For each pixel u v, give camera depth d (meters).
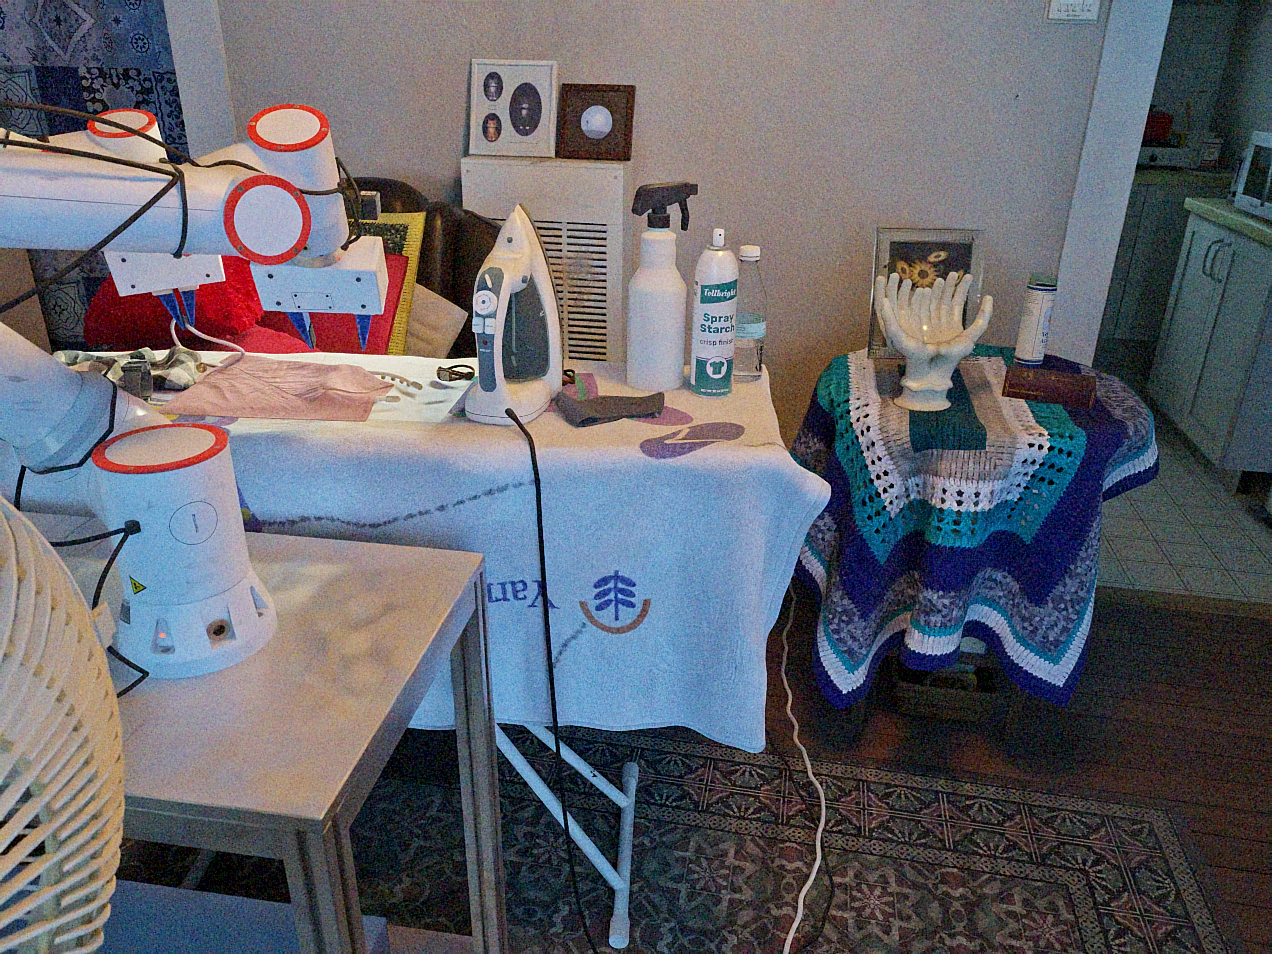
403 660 0.929
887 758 1.989
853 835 1.782
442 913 1.606
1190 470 3.419
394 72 2.341
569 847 1.418
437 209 2.055
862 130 2.189
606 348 2.389
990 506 1.677
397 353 1.932
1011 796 1.884
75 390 0.911
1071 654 1.769
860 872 1.702
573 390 1.413
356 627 0.980
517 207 1.275
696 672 1.319
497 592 1.273
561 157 2.292
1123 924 1.609
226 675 0.902
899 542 1.843
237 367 1.470
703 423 1.296
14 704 0.421
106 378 0.952
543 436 1.241
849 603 1.842
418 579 1.071
